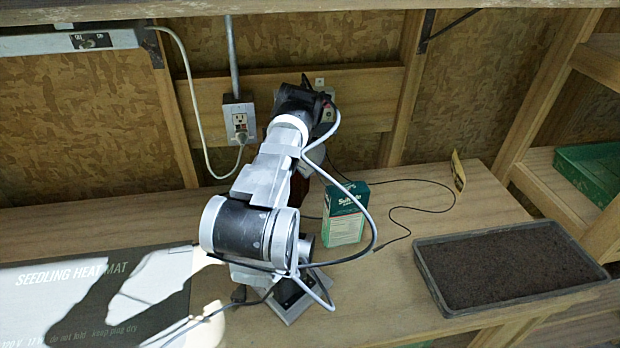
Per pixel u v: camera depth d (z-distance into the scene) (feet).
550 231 2.576
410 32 2.610
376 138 3.477
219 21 2.465
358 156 3.596
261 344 2.029
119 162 3.102
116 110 2.767
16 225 2.700
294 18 2.549
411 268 2.464
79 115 2.734
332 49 2.765
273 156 1.305
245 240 1.069
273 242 1.048
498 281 2.222
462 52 2.998
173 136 2.697
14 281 2.296
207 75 2.547
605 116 3.896
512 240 2.485
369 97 2.885
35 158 2.913
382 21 2.685
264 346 2.021
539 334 4.475
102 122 2.812
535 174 3.225
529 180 3.178
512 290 2.184
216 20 2.457
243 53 2.654
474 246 2.459
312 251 1.995
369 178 3.234
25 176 3.012
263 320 2.146
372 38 2.764
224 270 2.425
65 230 2.674
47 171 3.021
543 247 2.444
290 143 1.380
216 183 3.484
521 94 3.441
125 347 1.983
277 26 2.565
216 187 3.100
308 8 1.347
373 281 2.377
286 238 1.044
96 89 2.622
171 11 1.263
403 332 2.099
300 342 2.043
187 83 2.512
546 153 3.493
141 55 2.519
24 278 2.317
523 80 3.327
